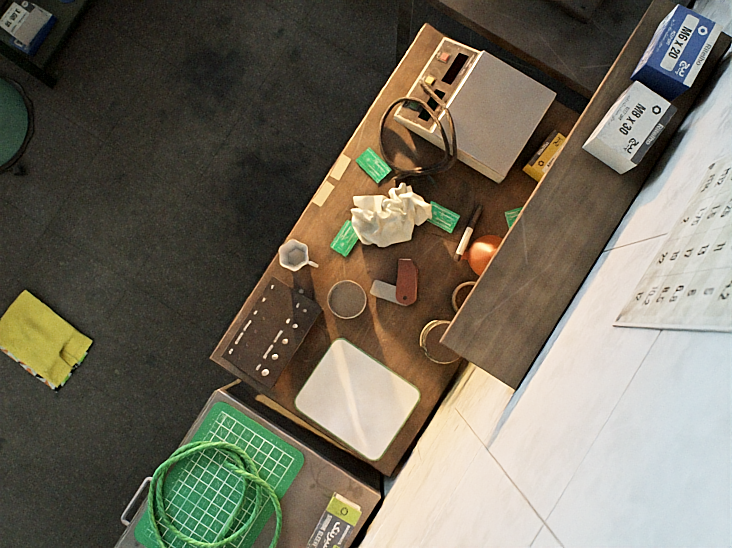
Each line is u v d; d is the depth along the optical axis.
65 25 2.224
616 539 0.418
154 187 2.292
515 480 0.661
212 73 2.316
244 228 2.269
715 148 0.690
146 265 2.272
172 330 2.252
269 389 1.368
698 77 0.881
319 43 2.310
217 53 2.321
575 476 0.532
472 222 1.363
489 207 1.380
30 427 2.244
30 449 2.239
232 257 2.263
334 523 1.269
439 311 1.367
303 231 1.391
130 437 2.229
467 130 1.312
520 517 0.590
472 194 1.384
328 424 1.355
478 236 1.376
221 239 2.269
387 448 1.347
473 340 0.866
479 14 1.372
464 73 1.338
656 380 0.498
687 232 0.612
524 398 0.806
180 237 2.275
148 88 2.321
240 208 2.275
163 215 2.284
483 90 1.317
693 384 0.442
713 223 0.566
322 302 1.378
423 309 1.369
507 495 0.657
